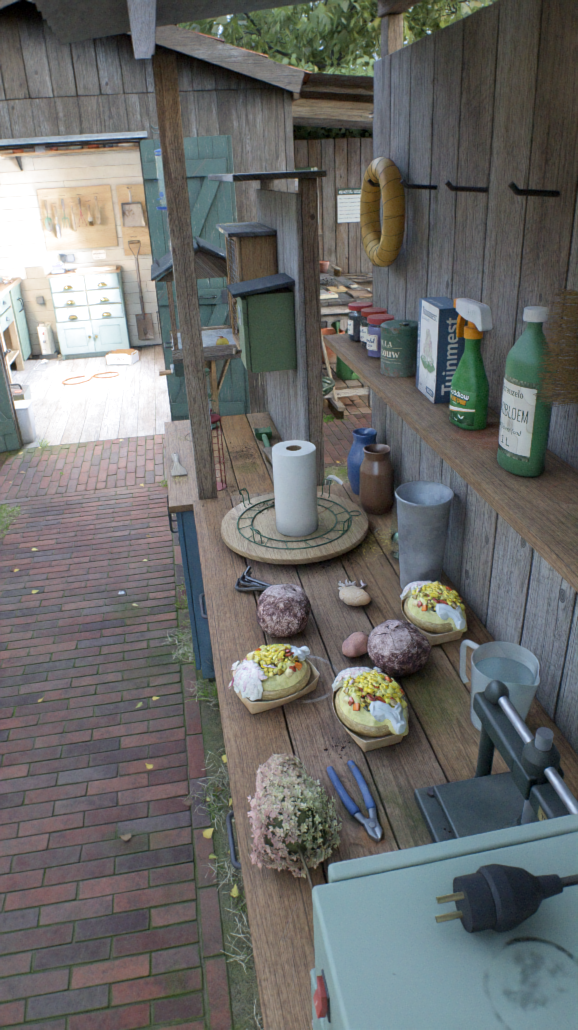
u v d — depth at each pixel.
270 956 0.898
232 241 2.556
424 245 1.610
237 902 1.889
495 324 1.308
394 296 1.869
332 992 0.456
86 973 1.727
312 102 5.453
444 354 1.366
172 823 2.138
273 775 1.059
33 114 4.272
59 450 5.122
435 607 1.471
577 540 0.888
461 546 1.613
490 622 1.498
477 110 1.264
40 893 1.933
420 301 1.432
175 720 2.546
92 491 4.426
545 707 1.290
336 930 0.476
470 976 0.443
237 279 2.638
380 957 0.457
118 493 4.381
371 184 1.708
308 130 7.675
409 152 1.633
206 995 1.671
